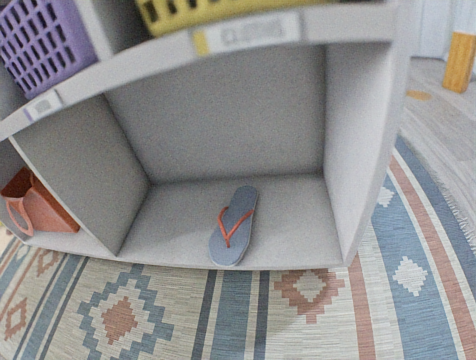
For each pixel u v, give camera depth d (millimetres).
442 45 1474
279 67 430
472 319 284
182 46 177
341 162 392
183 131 577
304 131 527
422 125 830
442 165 630
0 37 184
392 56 152
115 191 560
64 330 494
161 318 498
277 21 151
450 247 422
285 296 480
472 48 777
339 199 427
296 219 506
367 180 264
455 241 426
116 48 191
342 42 274
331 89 394
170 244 535
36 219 665
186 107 527
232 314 476
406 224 518
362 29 142
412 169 654
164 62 189
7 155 632
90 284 610
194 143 600
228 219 533
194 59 185
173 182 719
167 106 530
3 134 279
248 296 501
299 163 597
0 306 577
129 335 472
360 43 213
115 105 541
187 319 486
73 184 423
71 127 419
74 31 196
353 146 311
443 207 511
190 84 483
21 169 669
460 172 580
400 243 486
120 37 196
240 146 587
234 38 166
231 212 548
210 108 521
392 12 125
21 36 189
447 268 389
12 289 637
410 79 1252
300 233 476
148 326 485
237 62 435
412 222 516
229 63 439
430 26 1398
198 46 174
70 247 601
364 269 471
